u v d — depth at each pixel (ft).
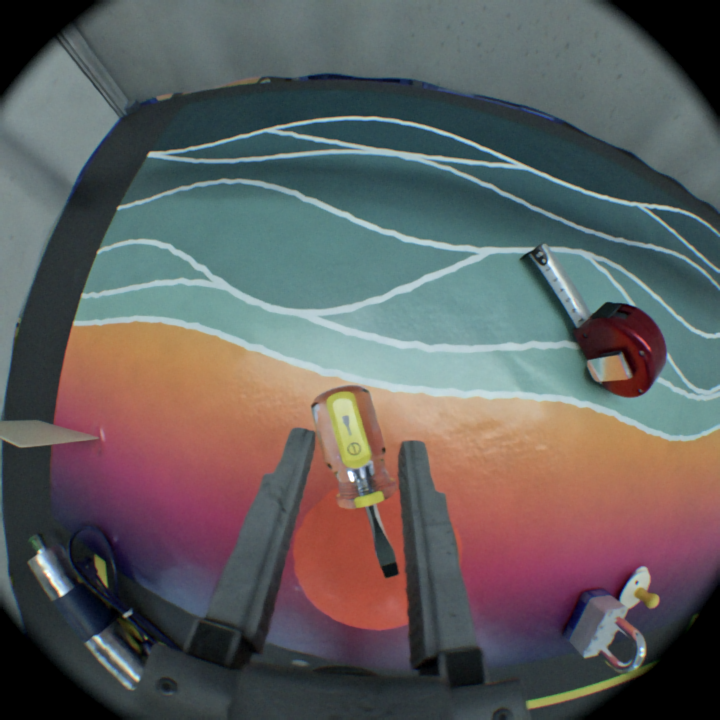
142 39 0.655
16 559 0.635
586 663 0.474
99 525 0.663
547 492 0.622
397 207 0.784
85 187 0.937
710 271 0.687
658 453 0.603
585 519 0.596
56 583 0.466
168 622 0.599
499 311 0.714
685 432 0.600
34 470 0.711
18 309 0.837
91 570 0.546
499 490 0.635
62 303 0.822
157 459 0.696
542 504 0.618
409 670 0.544
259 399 0.710
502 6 0.476
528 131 0.829
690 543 0.512
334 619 0.594
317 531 0.644
